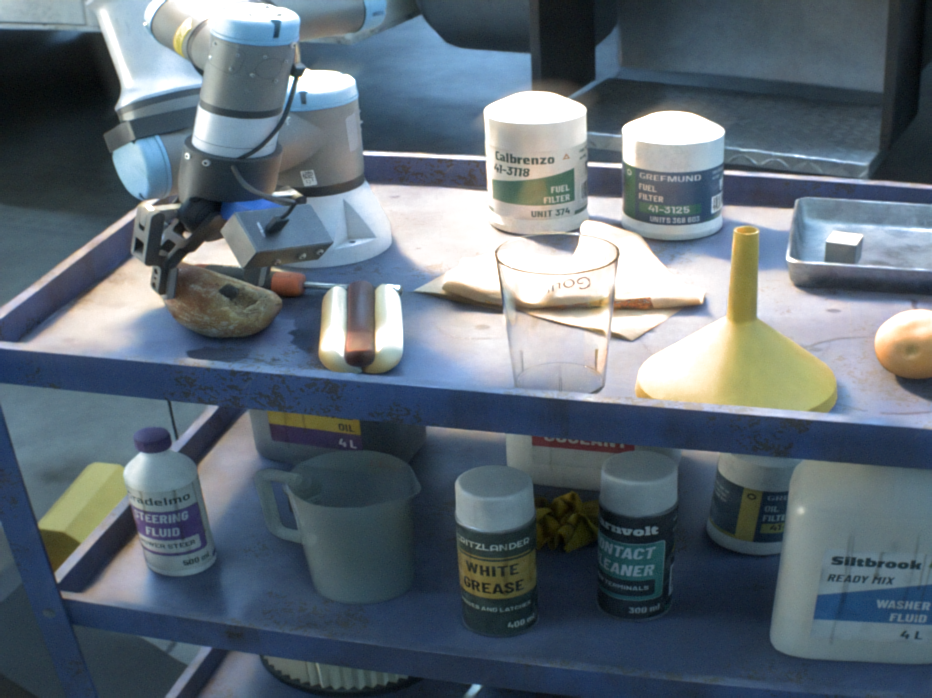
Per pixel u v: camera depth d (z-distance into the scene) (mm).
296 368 1162
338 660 1341
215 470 1669
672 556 1362
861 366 1210
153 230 1181
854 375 1196
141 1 1304
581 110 1439
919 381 1183
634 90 3069
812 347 1245
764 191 1542
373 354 1175
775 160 2696
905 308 1310
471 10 3004
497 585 1333
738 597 1419
